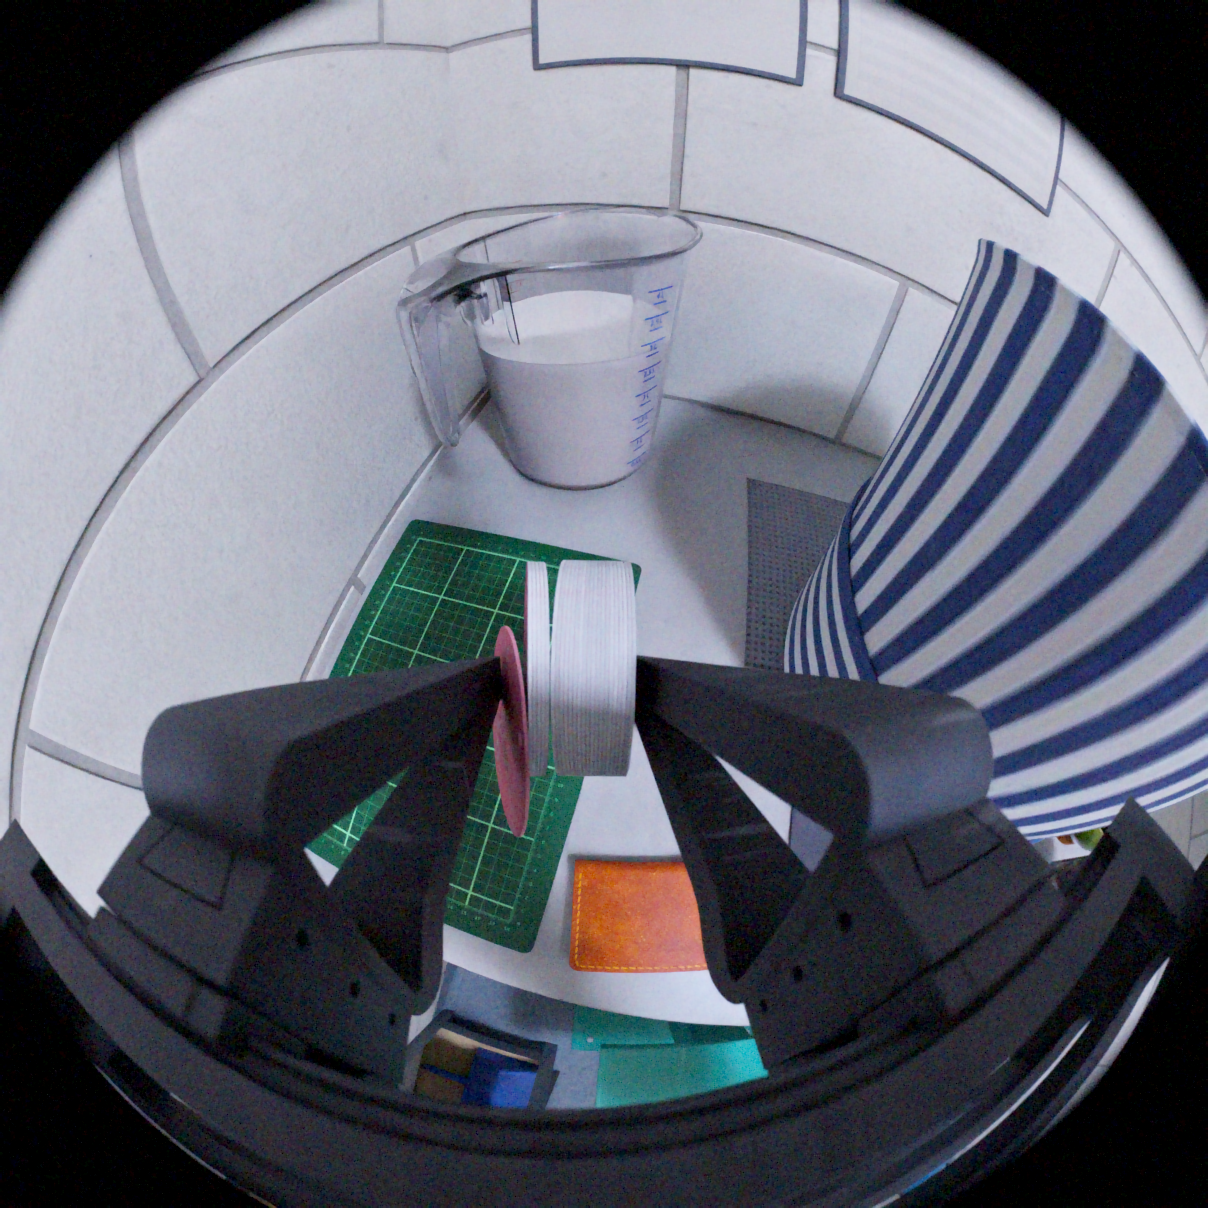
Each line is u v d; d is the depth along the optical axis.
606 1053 0.251
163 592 0.145
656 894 0.217
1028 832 0.101
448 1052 0.612
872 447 0.406
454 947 0.207
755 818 0.062
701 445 0.409
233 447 0.172
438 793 0.064
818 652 0.226
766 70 0.083
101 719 0.100
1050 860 0.190
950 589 0.115
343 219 0.158
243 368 0.155
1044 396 0.056
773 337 0.338
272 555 0.233
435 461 0.413
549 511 0.366
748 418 0.436
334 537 0.295
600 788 0.261
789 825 0.245
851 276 0.247
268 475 0.209
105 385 0.066
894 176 0.135
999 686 0.097
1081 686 0.062
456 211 0.257
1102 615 0.052
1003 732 0.097
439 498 0.376
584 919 0.210
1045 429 0.060
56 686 0.067
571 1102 0.609
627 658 0.075
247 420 0.175
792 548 0.346
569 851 0.242
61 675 0.072
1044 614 0.074
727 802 0.065
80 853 0.059
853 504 0.216
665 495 0.375
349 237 0.174
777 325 0.325
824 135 0.129
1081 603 0.060
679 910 0.212
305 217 0.129
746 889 0.051
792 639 0.274
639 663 0.089
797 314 0.306
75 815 0.065
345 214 0.156
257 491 0.204
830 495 0.382
